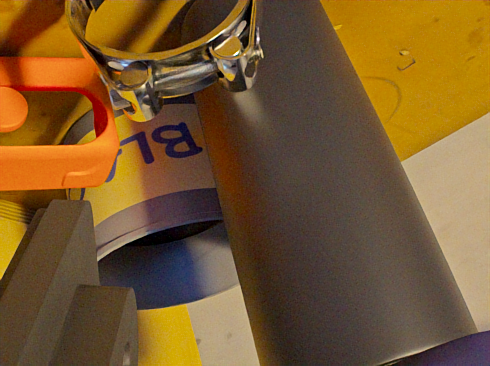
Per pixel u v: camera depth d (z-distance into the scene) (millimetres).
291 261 261
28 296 80
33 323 76
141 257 448
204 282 445
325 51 306
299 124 282
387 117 487
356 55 415
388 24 396
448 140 551
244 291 284
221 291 442
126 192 358
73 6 271
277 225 269
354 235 258
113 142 329
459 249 525
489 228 516
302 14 315
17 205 453
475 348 150
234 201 289
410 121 501
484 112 519
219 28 250
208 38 249
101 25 337
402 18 394
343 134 281
